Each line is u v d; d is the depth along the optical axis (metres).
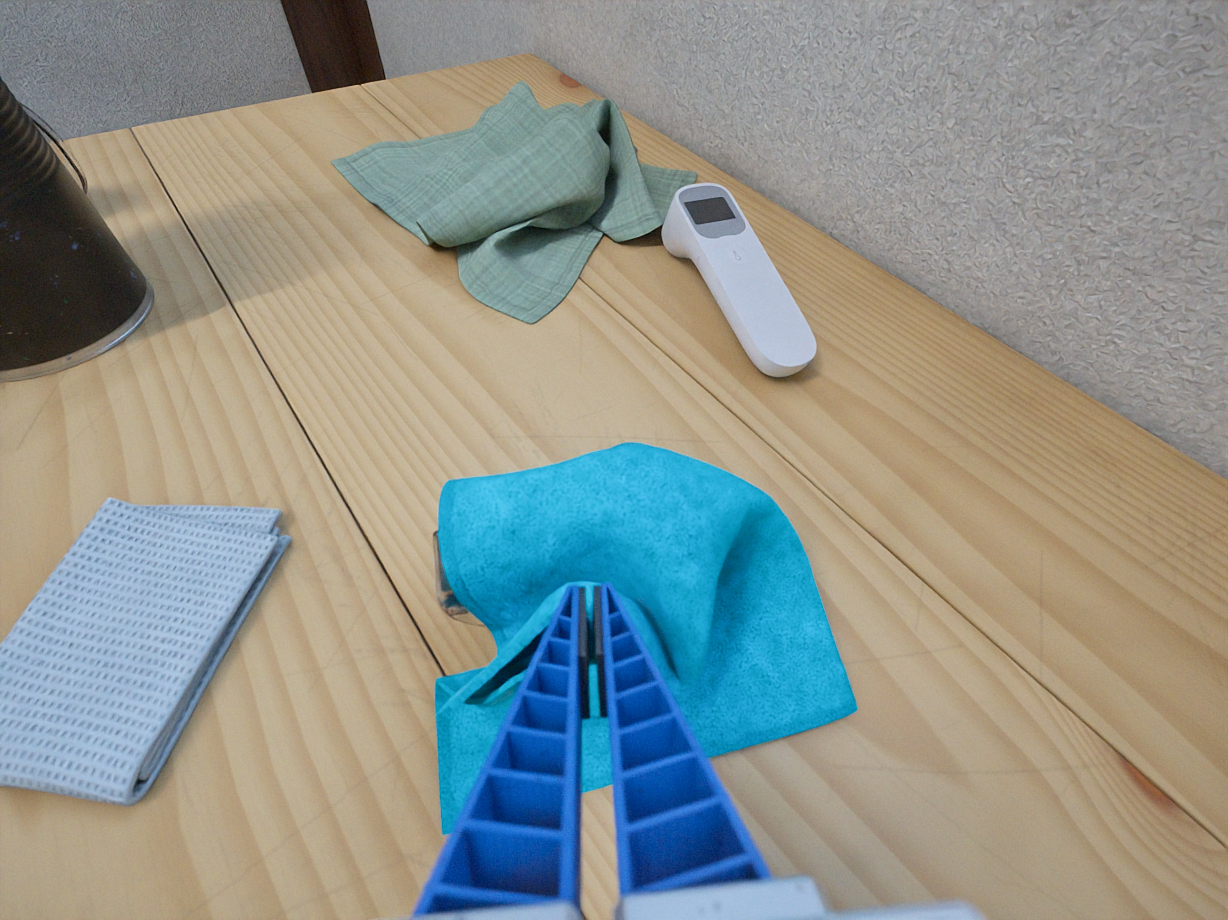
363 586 0.224
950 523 0.261
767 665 0.210
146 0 0.780
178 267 0.336
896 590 0.238
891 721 0.206
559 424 0.281
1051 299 0.319
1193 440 0.297
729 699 0.203
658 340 0.324
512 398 0.290
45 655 0.192
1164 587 0.248
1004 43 0.283
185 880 0.166
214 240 0.354
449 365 0.301
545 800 0.091
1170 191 0.260
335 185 0.402
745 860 0.076
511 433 0.276
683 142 0.482
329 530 0.238
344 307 0.324
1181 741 0.209
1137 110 0.257
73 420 0.263
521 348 0.313
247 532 0.223
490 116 0.415
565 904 0.068
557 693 0.120
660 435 0.281
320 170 0.413
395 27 0.816
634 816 0.093
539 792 0.091
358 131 0.453
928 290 0.373
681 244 0.340
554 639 0.129
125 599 0.205
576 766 0.098
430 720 0.196
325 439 0.266
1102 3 0.250
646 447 0.180
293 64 0.924
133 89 0.829
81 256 0.269
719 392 0.302
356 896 0.166
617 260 0.369
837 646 0.222
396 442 0.268
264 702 0.196
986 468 0.282
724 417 0.292
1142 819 0.192
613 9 0.475
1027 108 0.287
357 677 0.203
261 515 0.232
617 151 0.380
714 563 0.171
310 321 0.315
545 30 0.557
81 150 0.408
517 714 0.107
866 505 0.264
